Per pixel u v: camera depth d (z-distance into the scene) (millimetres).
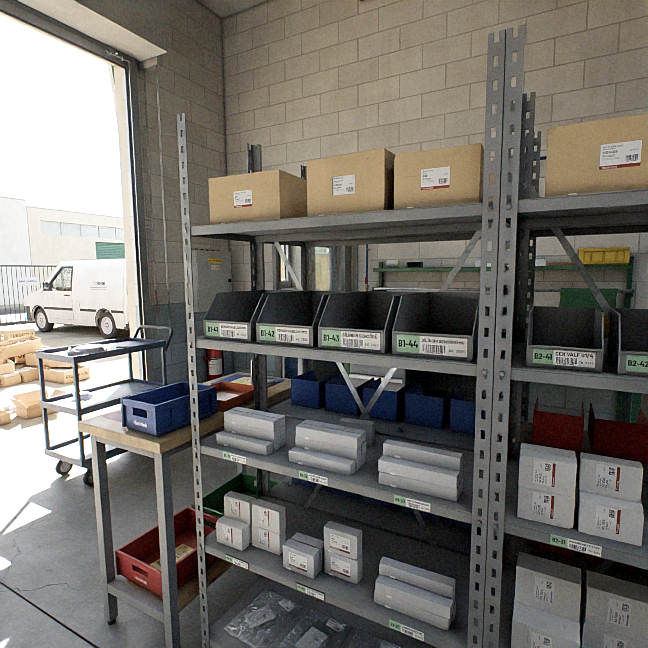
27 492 2947
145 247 3822
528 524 1024
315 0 4052
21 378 5975
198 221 4447
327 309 1299
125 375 6366
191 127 4302
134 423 1600
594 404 3299
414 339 1121
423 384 3666
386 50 3780
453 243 3680
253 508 1539
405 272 3912
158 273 4039
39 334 10898
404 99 3750
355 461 1307
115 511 2703
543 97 3245
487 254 989
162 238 4059
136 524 2560
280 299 1475
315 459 1331
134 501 2821
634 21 2937
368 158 1132
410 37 3669
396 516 1736
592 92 3095
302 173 2080
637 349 1086
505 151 948
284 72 4295
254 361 1824
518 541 1566
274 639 1604
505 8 3302
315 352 1247
